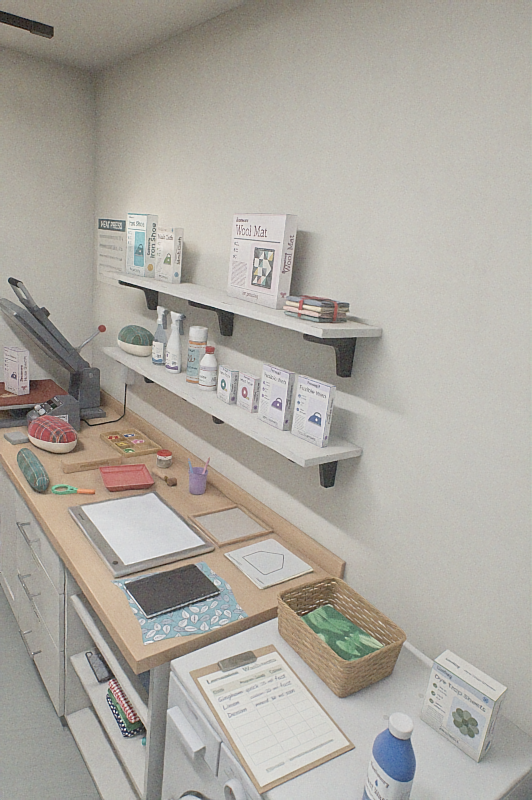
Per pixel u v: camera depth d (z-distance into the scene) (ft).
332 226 4.962
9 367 8.428
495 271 3.764
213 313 6.694
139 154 7.910
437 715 3.681
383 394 4.656
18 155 8.561
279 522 5.877
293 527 5.725
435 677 3.658
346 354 4.811
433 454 4.303
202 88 6.455
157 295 7.790
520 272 3.626
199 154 6.633
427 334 4.250
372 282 4.645
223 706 3.697
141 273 7.217
